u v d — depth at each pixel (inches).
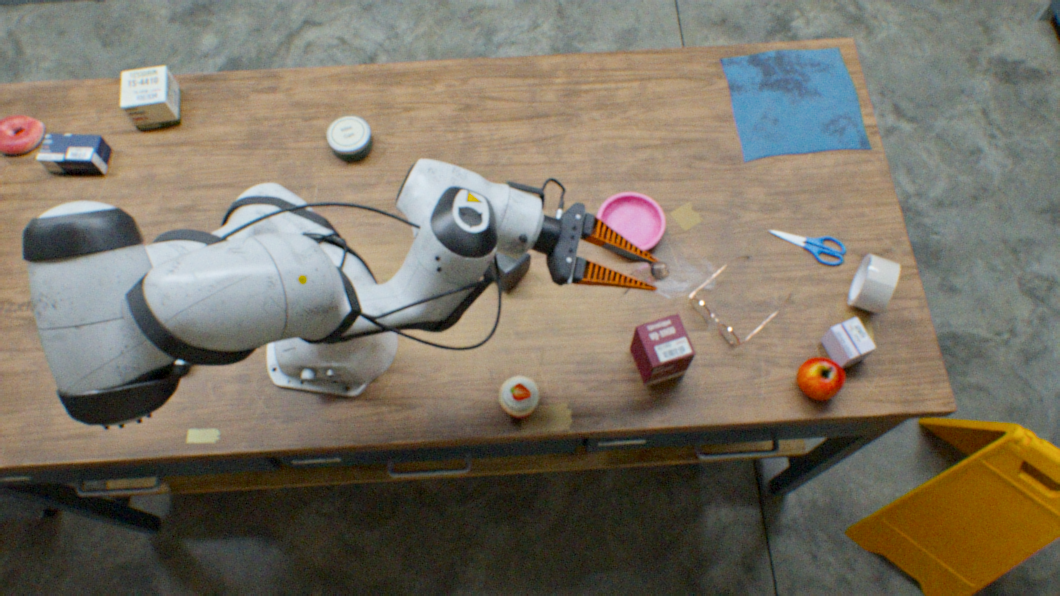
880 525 79.06
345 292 34.09
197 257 28.95
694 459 77.08
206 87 63.22
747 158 59.80
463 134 61.08
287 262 30.29
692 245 56.99
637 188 58.95
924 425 86.66
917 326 54.27
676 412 52.09
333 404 52.63
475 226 36.86
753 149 60.11
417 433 51.77
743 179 59.13
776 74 62.92
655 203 57.03
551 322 54.75
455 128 61.32
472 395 52.74
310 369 51.15
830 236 57.13
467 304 39.45
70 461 51.34
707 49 64.06
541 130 61.13
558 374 53.25
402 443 51.56
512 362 53.63
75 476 56.30
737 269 56.18
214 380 53.41
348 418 52.23
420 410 52.38
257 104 62.48
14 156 60.84
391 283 39.33
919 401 52.16
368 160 60.25
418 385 53.07
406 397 52.75
